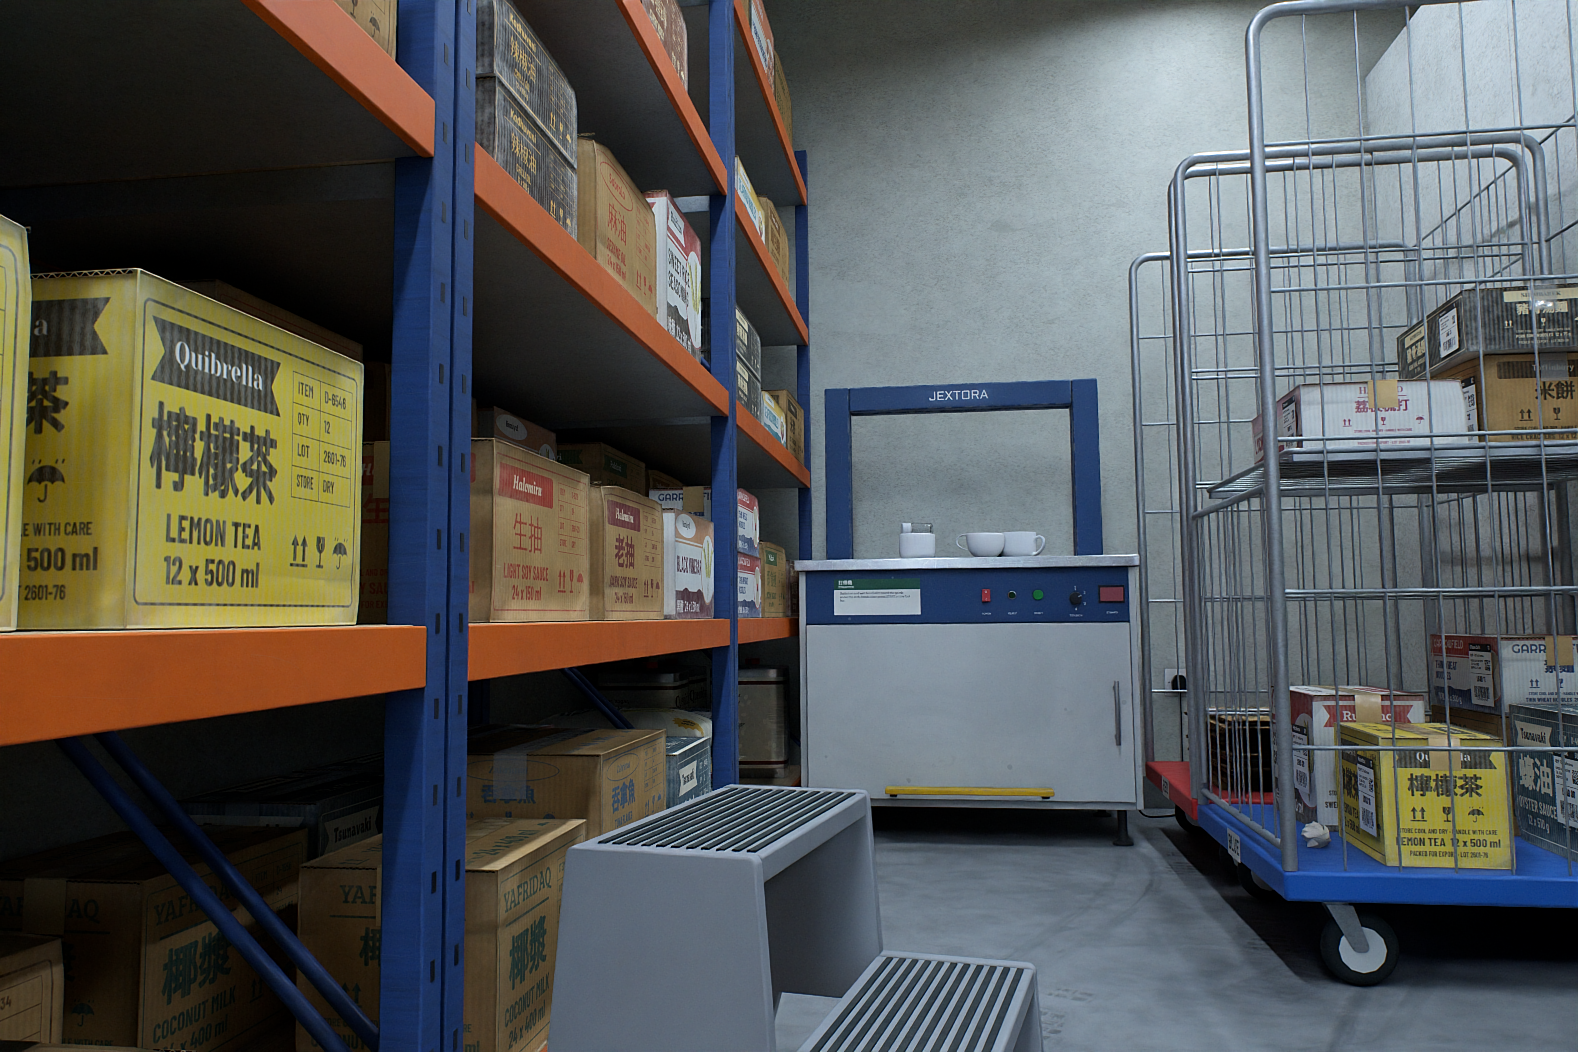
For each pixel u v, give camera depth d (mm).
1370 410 2039
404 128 1001
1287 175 3805
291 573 842
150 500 695
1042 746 3122
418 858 1008
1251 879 2502
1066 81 3940
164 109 959
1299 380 3746
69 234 1265
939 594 3212
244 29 830
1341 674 3655
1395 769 1911
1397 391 2033
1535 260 2723
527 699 2932
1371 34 3801
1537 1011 1804
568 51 1853
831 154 4044
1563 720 1990
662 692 3272
